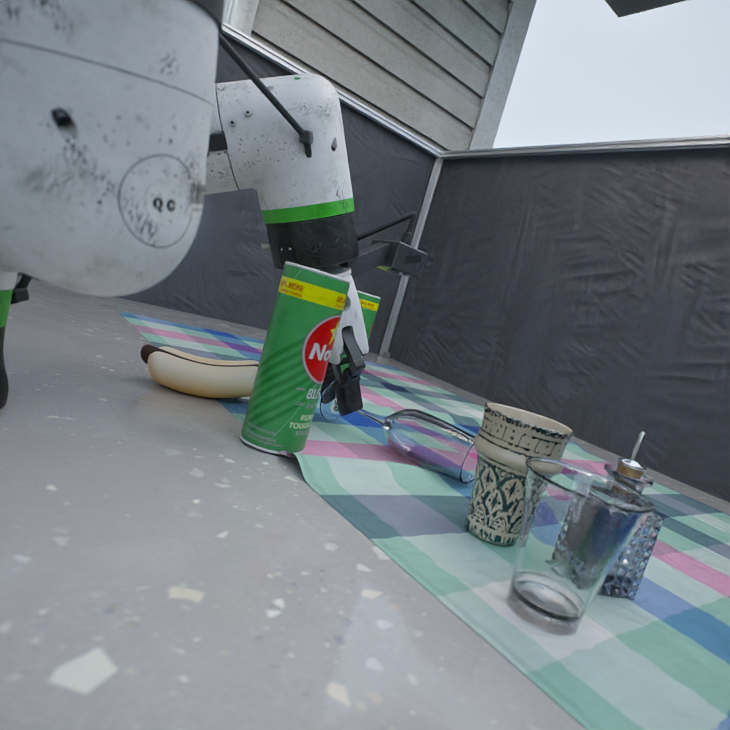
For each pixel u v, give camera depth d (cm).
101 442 41.7
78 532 28.9
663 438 110.9
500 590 36.7
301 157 53.0
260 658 23.7
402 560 37.1
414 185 173.8
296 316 49.2
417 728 22.3
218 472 42.9
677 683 31.6
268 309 154.0
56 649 20.8
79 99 24.0
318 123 52.7
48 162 24.4
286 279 49.7
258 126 51.3
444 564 38.5
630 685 30.0
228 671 22.3
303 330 49.4
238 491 40.5
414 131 180.0
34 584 23.9
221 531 33.8
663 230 116.7
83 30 23.2
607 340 123.4
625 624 37.3
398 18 163.8
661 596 44.3
